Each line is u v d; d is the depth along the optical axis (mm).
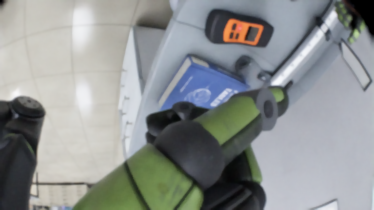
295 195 513
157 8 769
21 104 130
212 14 187
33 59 637
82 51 860
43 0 292
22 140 100
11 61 465
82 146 2117
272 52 307
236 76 354
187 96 357
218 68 313
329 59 290
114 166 3402
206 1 173
